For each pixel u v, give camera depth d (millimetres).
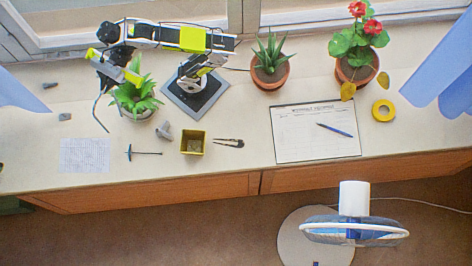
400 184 3035
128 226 3005
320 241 1921
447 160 2554
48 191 2339
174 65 2357
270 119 2307
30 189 2260
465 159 2585
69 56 2296
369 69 2233
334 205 3010
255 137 2293
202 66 2009
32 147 2293
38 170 2275
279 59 2137
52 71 2357
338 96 2323
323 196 3026
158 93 2333
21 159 2284
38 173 2272
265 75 2245
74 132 2304
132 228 3003
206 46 1881
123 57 1882
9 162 2282
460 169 2811
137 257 2972
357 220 1914
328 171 2517
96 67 1848
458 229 2985
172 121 2309
